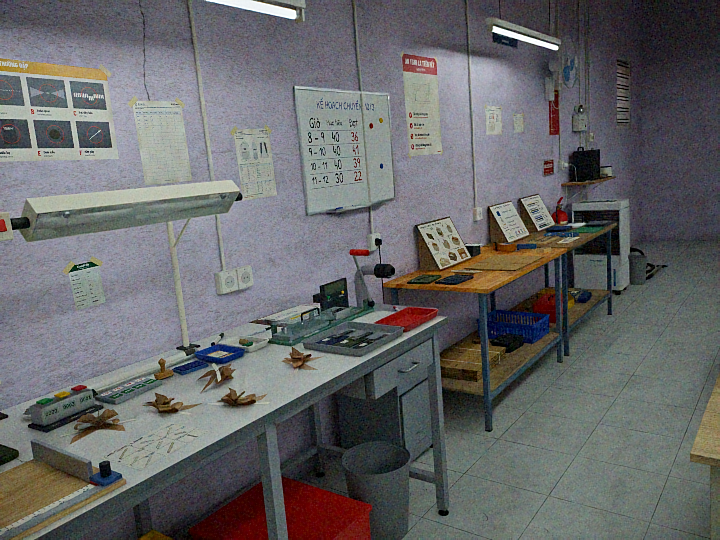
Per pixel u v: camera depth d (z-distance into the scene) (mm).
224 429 1536
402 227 3620
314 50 2918
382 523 2352
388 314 2542
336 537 1975
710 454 1323
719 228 8419
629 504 2526
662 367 3991
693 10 8124
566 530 2388
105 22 2053
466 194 4295
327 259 3054
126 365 2159
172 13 2264
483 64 4439
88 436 1568
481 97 4433
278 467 1701
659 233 8866
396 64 3503
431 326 2321
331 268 3083
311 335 2289
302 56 2850
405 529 2423
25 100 1852
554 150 5766
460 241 3998
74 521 1191
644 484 2663
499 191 4760
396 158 3539
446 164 4038
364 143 3256
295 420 2901
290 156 2807
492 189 4652
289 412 1731
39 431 1629
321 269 3018
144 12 2170
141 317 2200
